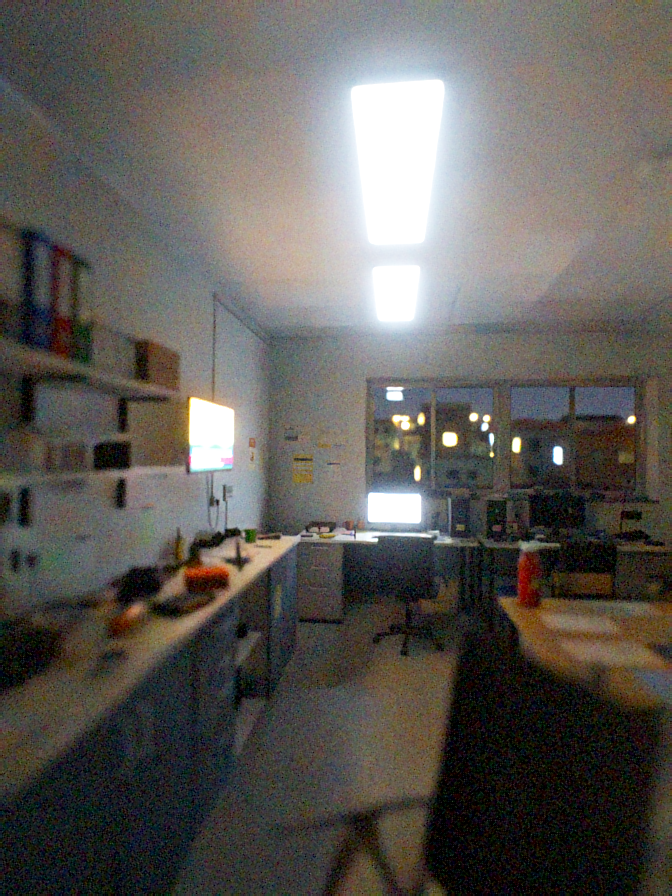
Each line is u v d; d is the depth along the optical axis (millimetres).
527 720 1104
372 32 1472
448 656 3773
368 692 3185
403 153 2014
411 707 2999
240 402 4276
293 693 3162
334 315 4431
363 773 2370
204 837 1964
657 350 4839
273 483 5239
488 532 4510
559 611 2399
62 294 1560
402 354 5111
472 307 4159
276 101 1763
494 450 5247
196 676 1815
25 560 1747
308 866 1830
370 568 5018
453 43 1509
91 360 1803
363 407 5147
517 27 1451
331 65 1597
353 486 5146
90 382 1911
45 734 1055
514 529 4857
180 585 2271
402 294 3760
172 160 2121
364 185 2252
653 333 4845
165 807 1574
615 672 1719
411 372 5098
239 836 1971
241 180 2270
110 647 1534
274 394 5254
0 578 1679
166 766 1579
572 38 1486
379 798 2198
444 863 1213
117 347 1969
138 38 1497
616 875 865
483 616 4732
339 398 5176
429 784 2295
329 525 5114
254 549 3159
